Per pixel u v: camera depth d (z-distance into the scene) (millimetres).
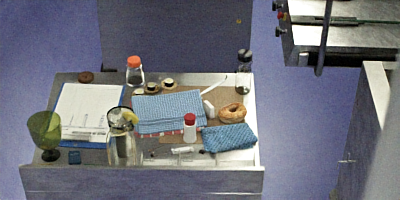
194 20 3359
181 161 2092
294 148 3494
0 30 4162
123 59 3524
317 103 3754
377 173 877
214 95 2338
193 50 3494
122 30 3391
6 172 3303
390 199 813
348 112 3711
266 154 3455
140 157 2073
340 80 3908
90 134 2176
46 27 4193
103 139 2162
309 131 3589
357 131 2608
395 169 793
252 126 2236
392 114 806
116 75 2401
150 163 2083
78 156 2094
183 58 3529
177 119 2215
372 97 2373
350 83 3893
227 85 2381
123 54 3500
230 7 3308
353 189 2673
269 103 3737
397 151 785
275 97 3776
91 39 4110
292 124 3623
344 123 3645
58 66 3912
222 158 2126
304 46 2579
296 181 3331
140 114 2213
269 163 3411
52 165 1938
